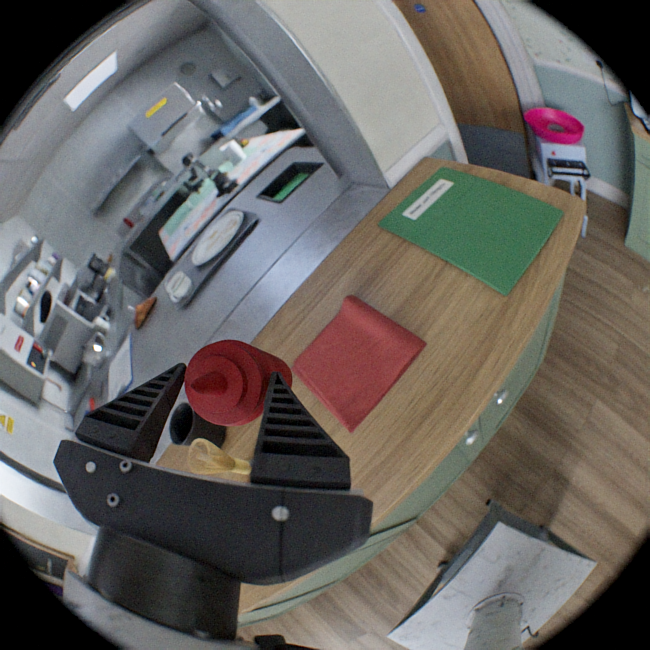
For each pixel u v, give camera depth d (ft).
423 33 3.261
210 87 8.458
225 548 0.246
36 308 4.859
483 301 1.399
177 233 6.783
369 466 1.293
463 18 2.282
